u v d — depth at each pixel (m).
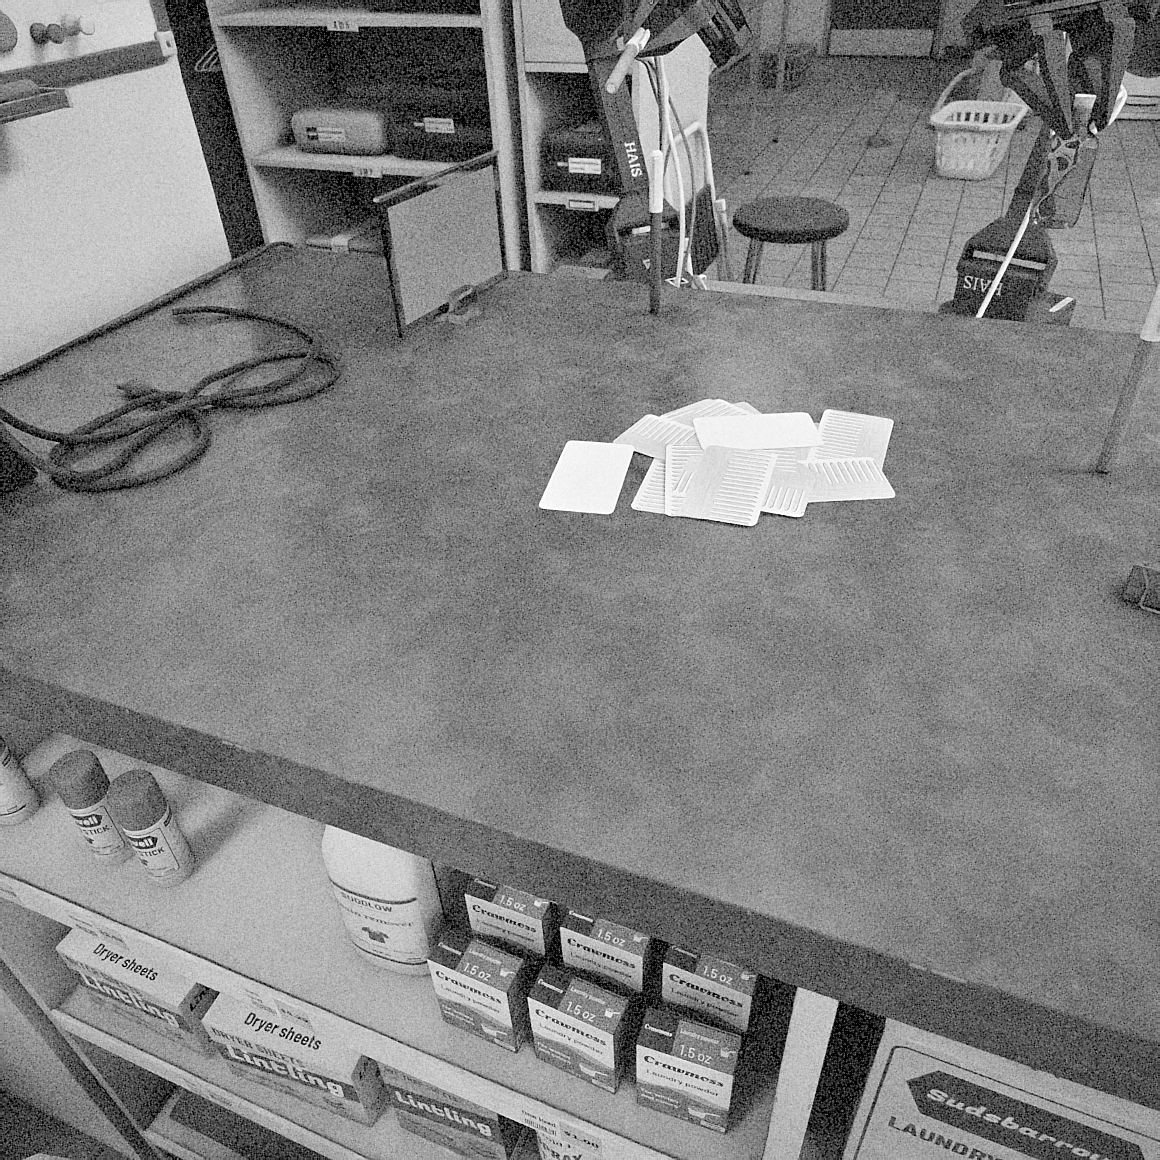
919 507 0.593
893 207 4.634
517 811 0.413
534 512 0.607
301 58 2.739
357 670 0.492
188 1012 0.906
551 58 2.198
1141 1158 0.436
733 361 0.780
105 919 0.748
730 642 0.497
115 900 0.768
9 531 0.615
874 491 0.609
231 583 0.558
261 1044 0.857
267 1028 0.867
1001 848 0.387
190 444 0.702
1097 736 0.434
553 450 0.672
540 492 0.627
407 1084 0.813
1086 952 0.349
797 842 0.393
